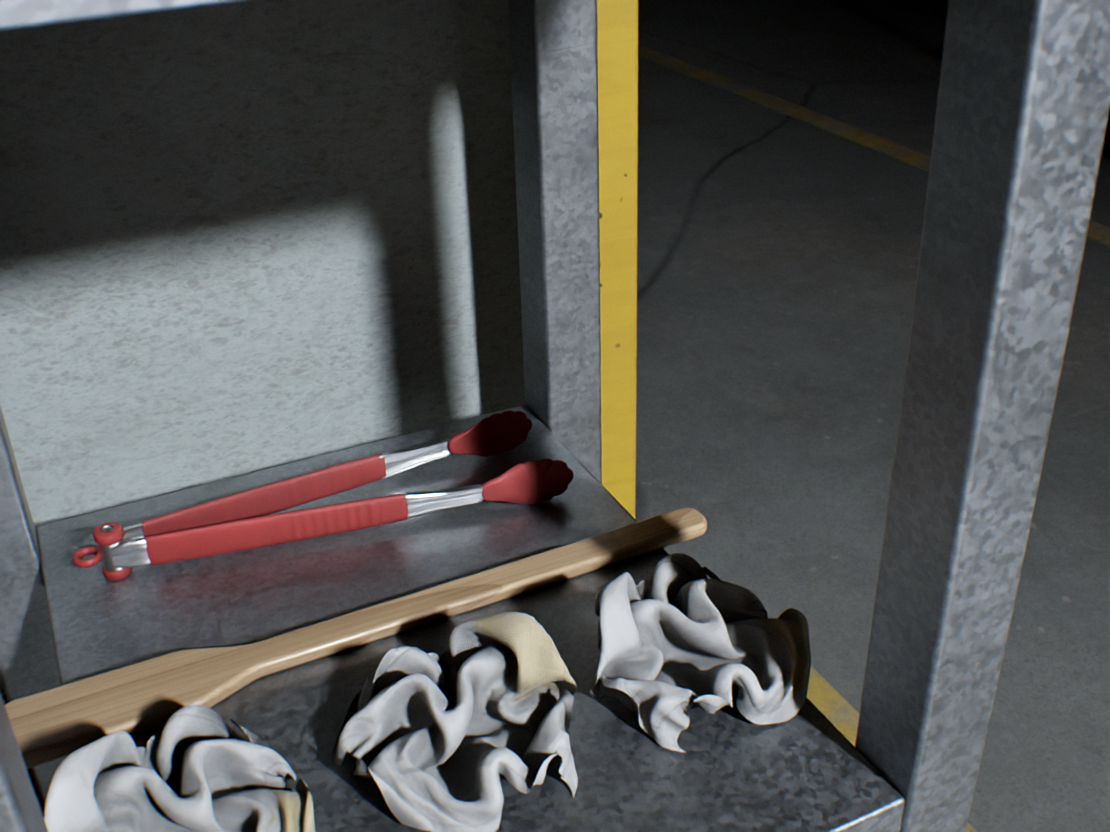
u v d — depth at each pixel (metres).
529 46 0.678
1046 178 0.375
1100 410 1.284
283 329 0.775
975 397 0.409
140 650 0.600
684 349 1.443
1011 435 0.423
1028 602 1.001
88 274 0.705
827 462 1.208
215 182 0.715
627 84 0.801
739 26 3.105
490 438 0.753
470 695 0.522
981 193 0.384
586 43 0.683
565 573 0.639
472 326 0.836
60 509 0.760
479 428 0.745
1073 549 1.064
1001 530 0.444
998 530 0.444
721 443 1.247
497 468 0.745
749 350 1.435
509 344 0.855
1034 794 0.815
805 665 0.555
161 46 0.669
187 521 0.671
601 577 0.644
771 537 1.096
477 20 0.743
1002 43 0.360
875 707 0.508
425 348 0.827
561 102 0.692
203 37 0.677
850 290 1.584
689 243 1.749
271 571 0.657
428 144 0.764
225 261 0.739
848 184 1.965
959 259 0.400
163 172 0.699
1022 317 0.398
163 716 0.548
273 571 0.657
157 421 0.764
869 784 0.509
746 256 1.699
